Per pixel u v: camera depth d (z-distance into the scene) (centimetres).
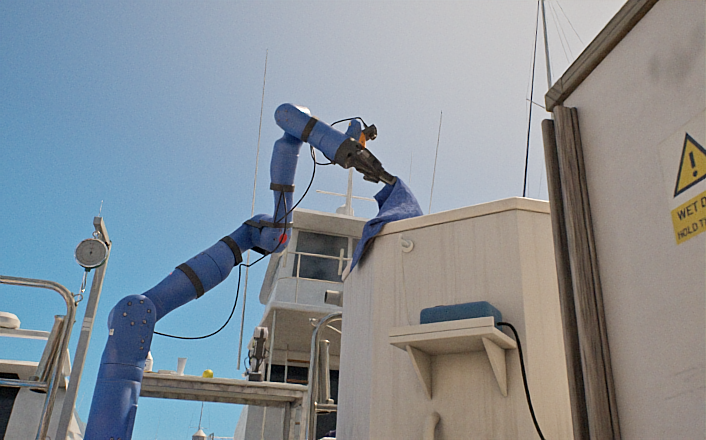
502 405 104.5
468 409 107.2
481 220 120.4
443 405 109.9
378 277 127.9
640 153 72.7
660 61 71.4
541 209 118.1
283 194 159.2
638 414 66.8
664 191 67.7
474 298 114.8
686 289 62.5
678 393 61.6
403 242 124.5
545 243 115.8
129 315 135.3
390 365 118.5
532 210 117.9
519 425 101.7
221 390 370.1
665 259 66.1
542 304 110.3
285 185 160.2
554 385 104.4
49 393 172.1
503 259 114.8
